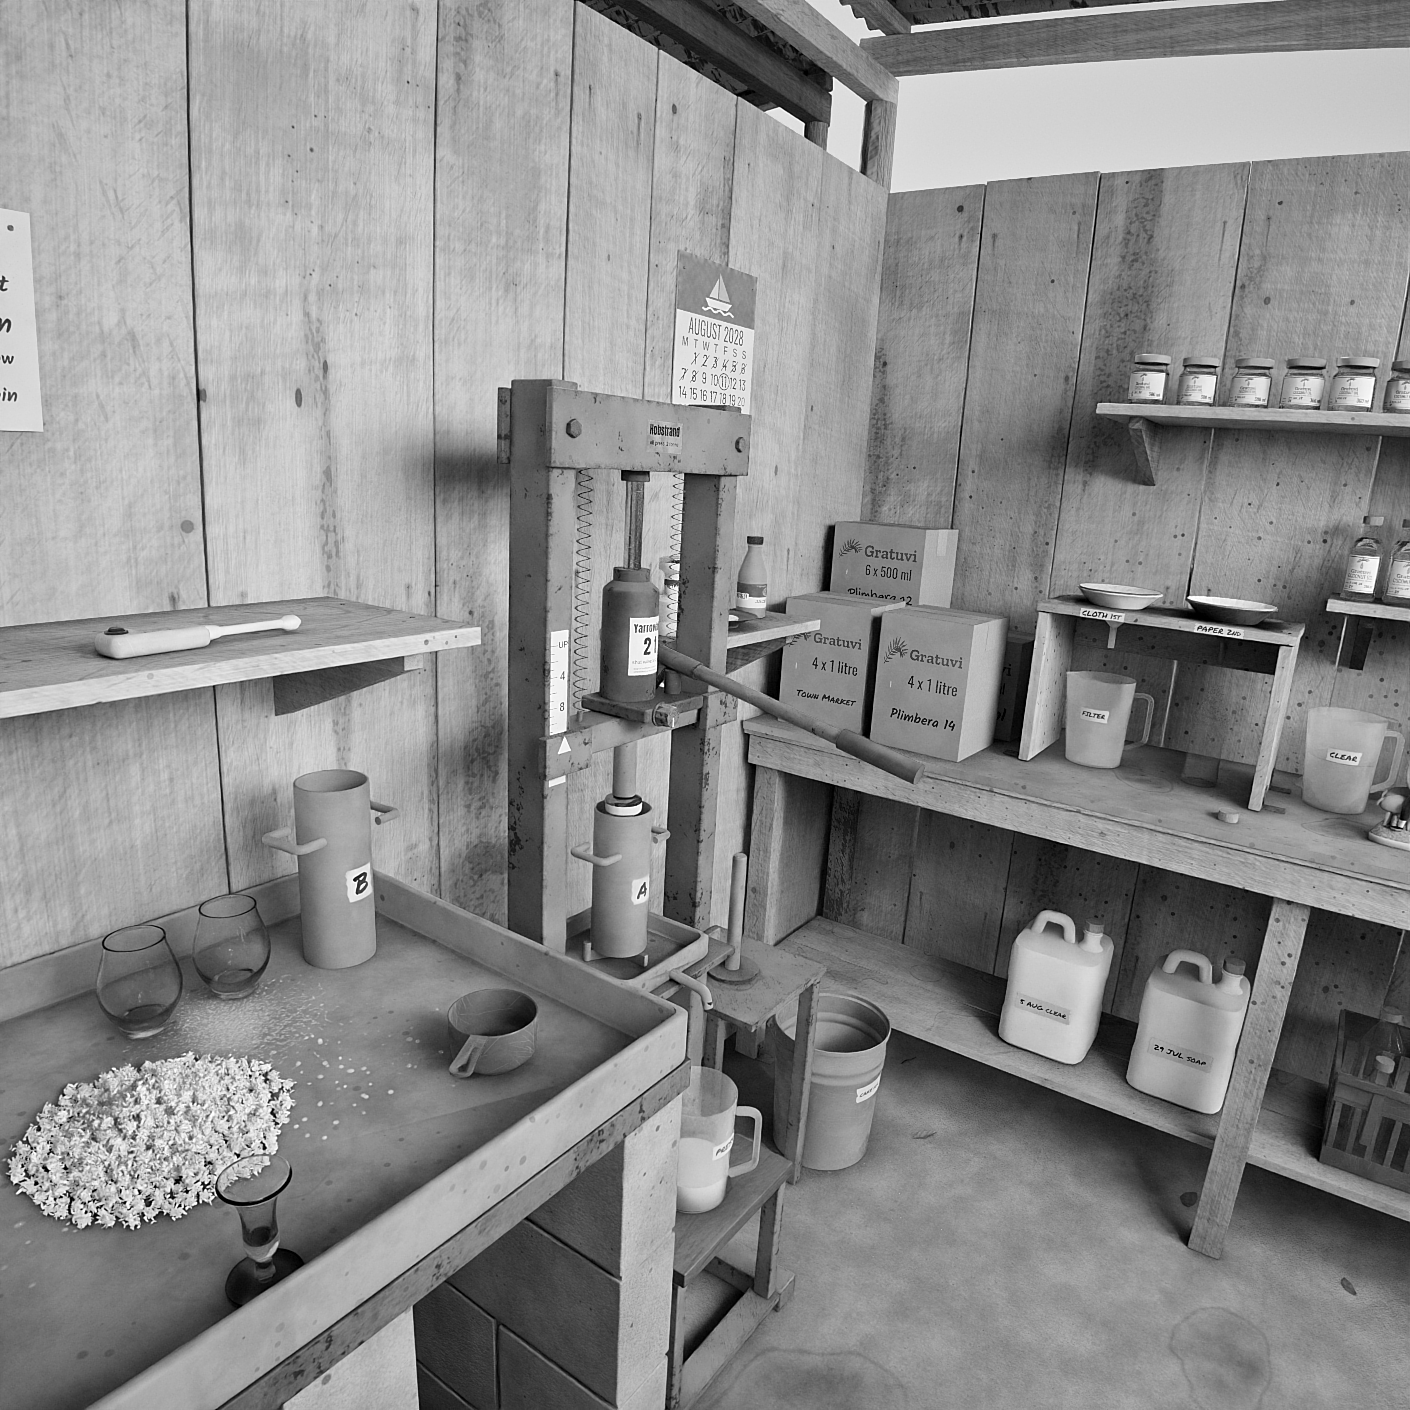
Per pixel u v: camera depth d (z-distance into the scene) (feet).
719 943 5.293
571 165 4.985
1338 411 5.596
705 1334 5.398
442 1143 2.939
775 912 8.574
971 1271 5.945
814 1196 6.545
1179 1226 6.375
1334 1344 5.422
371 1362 2.429
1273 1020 5.657
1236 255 6.496
